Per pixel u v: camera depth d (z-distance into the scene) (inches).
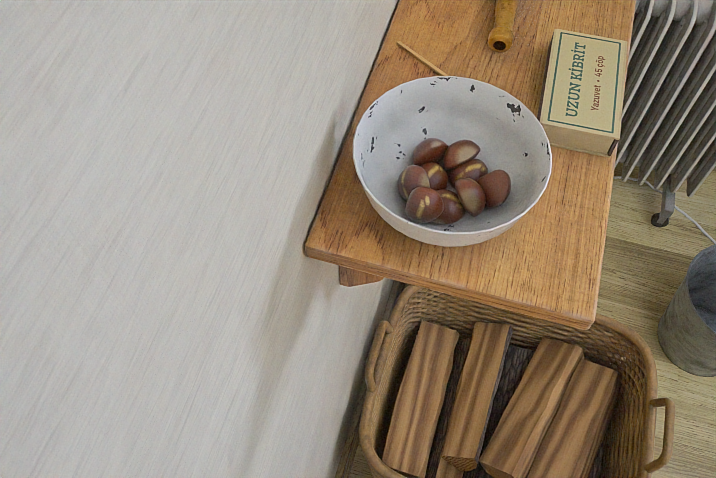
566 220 21.79
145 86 9.56
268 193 16.60
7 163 7.16
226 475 19.43
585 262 21.02
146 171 10.22
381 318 60.56
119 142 9.25
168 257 11.79
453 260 21.03
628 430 50.13
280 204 17.90
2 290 7.60
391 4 26.26
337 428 46.99
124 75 8.95
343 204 22.06
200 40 10.89
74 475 10.41
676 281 65.82
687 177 66.53
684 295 55.64
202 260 13.40
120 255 10.09
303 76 17.07
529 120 21.08
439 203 20.42
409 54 25.48
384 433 57.79
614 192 71.07
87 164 8.63
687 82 58.80
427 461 51.00
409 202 20.44
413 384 53.75
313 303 25.86
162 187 10.88
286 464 29.11
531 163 21.25
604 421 51.43
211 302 14.52
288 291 21.29
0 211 7.24
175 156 11.06
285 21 14.70
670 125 60.69
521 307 20.53
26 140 7.36
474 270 20.85
